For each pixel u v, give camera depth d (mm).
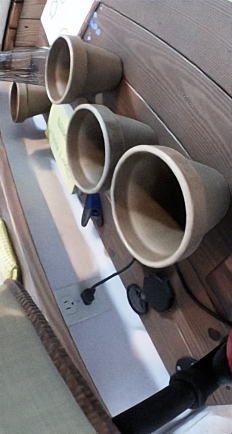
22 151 643
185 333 368
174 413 115
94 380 400
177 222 300
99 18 389
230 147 253
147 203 298
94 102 465
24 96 561
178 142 317
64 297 466
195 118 284
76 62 308
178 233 286
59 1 488
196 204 198
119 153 286
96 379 402
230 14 196
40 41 650
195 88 271
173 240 275
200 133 283
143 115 361
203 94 264
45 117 696
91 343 439
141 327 487
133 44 338
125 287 497
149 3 284
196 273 334
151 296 403
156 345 441
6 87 788
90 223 588
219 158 269
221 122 255
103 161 382
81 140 369
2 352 56
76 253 535
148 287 406
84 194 570
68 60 385
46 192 596
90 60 325
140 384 417
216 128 262
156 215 299
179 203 310
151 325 444
